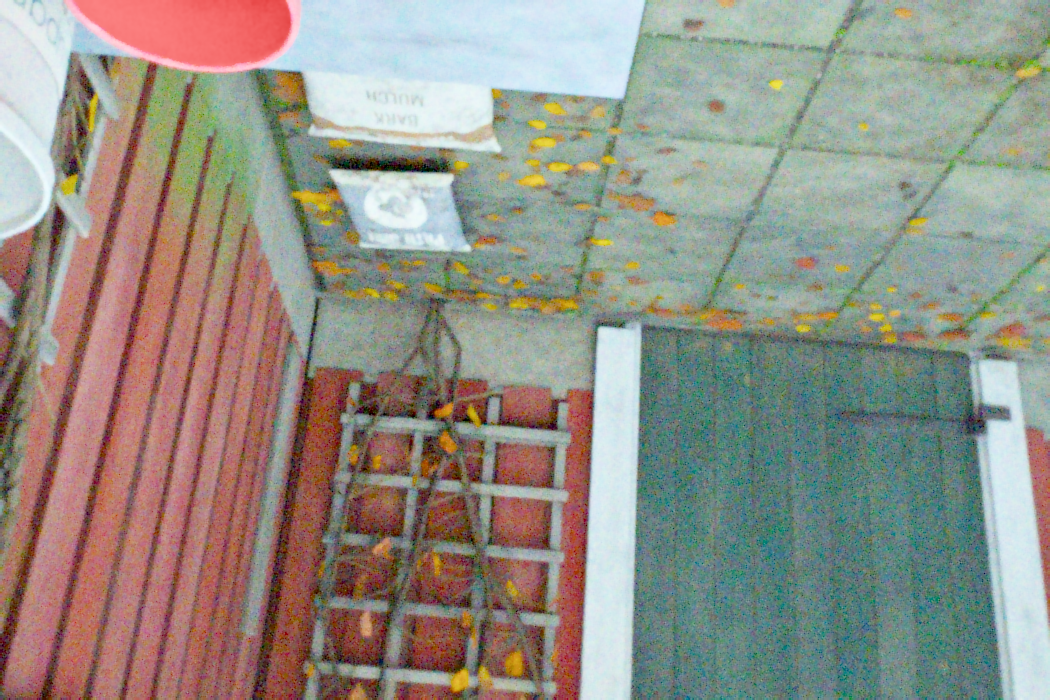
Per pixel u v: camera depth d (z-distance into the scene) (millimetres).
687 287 3142
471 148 2450
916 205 2631
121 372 1714
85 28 724
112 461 1681
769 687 2975
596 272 3097
